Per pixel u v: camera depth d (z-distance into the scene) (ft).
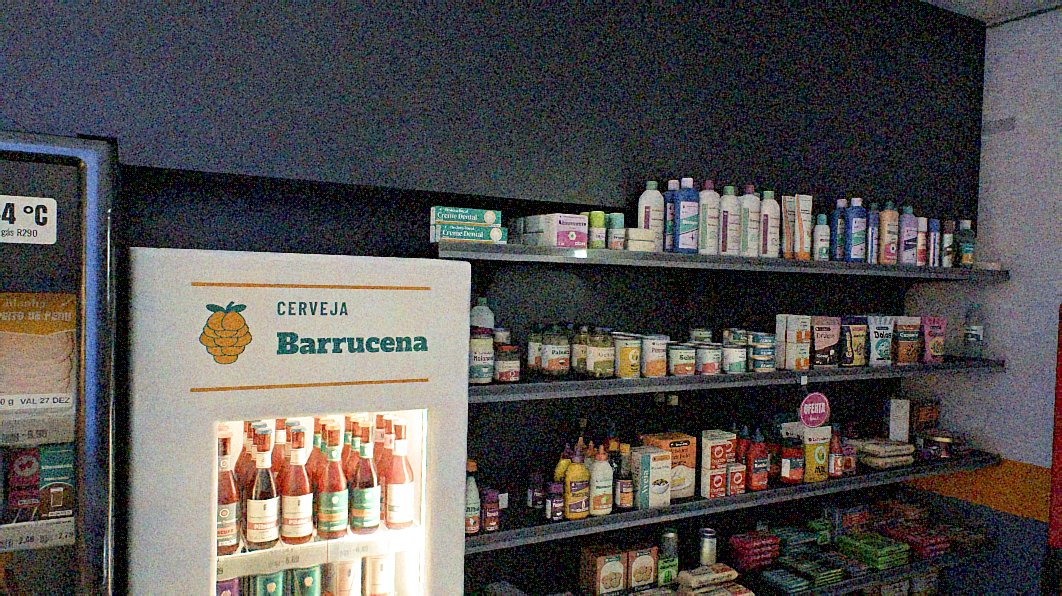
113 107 4.859
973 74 9.354
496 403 7.396
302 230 6.422
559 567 7.834
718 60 7.328
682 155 7.159
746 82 7.518
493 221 5.923
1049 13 8.789
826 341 7.717
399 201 6.829
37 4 4.638
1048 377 8.767
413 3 5.807
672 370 6.821
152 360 3.921
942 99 9.071
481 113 6.124
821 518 9.077
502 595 7.073
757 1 7.545
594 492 6.371
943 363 8.598
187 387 4.006
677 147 7.125
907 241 8.253
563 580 7.749
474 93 6.087
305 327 4.294
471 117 6.082
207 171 5.146
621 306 8.082
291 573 4.747
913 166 8.855
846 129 8.263
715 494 7.008
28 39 4.624
